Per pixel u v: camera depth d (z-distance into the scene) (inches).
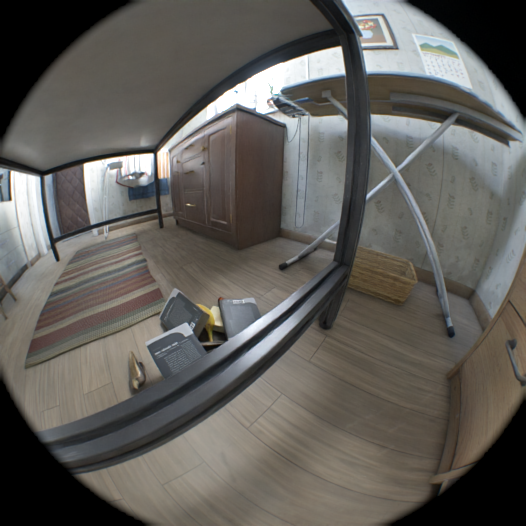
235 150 29.18
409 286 18.36
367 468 3.78
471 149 10.66
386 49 10.14
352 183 11.45
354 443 6.10
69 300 15.61
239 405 9.82
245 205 36.34
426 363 10.73
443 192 19.01
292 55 9.29
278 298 23.20
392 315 18.79
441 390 7.09
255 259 35.00
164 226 63.97
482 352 4.56
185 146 42.12
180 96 17.92
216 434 7.30
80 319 13.30
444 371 8.80
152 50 5.25
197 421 3.99
